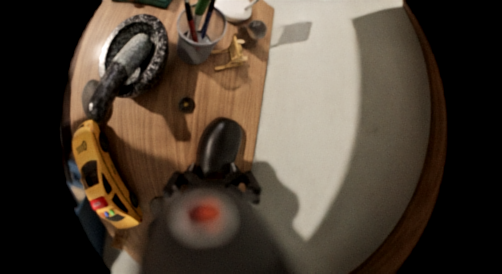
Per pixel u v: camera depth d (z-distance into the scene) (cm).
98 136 6.8
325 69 18.9
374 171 11.1
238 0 17.7
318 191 19.7
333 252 12.7
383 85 9.6
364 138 13.2
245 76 28.2
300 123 24.4
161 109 17.8
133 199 13.4
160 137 18.6
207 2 8.9
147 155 17.1
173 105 19.3
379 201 8.9
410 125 5.5
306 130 23.2
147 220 16.6
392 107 8.6
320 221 17.8
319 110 20.7
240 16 20.1
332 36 16.1
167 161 20.3
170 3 10.9
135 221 10.4
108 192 7.7
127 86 8.6
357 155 14.1
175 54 16.8
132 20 5.0
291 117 26.5
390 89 8.5
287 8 24.8
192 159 24.1
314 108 21.6
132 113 13.7
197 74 20.9
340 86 16.7
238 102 28.7
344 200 14.8
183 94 20.1
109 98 5.1
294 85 25.6
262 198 33.8
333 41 16.2
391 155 8.7
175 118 20.1
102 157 7.2
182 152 22.3
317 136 21.0
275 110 30.8
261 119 35.5
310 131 22.4
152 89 15.7
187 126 22.1
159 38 9.7
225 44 22.7
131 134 14.1
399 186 6.2
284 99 28.2
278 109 29.9
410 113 5.4
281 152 28.7
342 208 14.7
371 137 12.1
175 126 20.4
